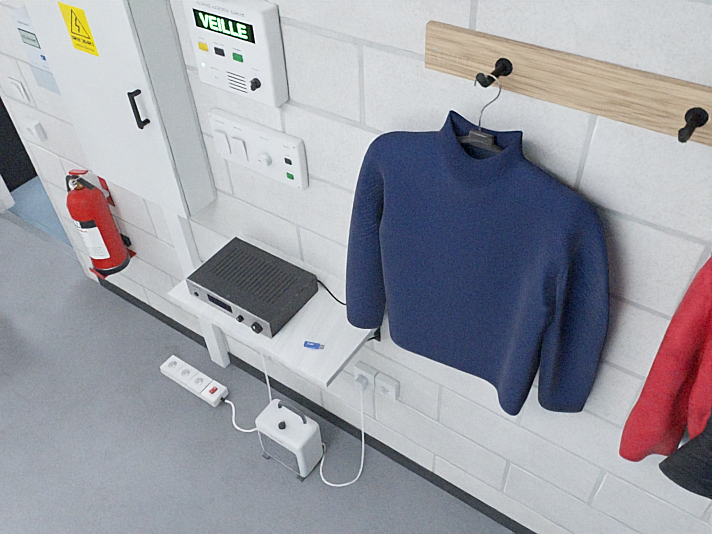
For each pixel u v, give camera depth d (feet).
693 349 3.957
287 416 7.881
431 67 4.194
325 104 5.079
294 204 6.144
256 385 9.203
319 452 8.123
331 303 6.224
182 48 5.703
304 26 4.721
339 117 5.082
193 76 5.855
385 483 8.061
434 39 4.053
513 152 3.927
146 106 5.766
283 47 4.969
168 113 5.862
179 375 9.217
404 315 5.432
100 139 6.665
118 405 9.087
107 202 8.341
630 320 4.604
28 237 11.762
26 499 8.160
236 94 5.354
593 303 4.304
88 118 6.541
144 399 9.135
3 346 9.963
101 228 8.281
